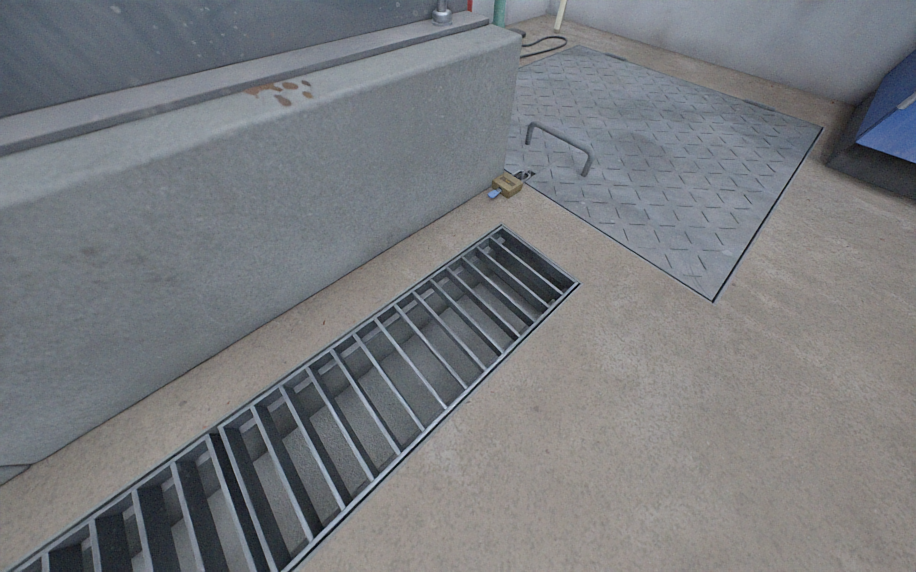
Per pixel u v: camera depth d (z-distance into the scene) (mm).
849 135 535
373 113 243
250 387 276
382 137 264
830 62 660
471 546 215
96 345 210
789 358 307
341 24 255
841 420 273
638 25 876
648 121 600
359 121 239
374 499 230
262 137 198
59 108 178
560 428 263
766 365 302
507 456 249
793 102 670
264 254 257
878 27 593
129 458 241
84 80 182
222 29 208
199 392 273
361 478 348
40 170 152
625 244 397
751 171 505
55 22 163
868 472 249
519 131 564
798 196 468
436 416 286
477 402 274
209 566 209
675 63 795
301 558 211
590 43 873
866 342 320
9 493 226
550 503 231
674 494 236
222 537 315
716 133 579
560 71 742
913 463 254
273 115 196
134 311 213
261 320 304
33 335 181
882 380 296
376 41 262
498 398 276
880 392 289
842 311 343
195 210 199
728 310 340
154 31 188
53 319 183
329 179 254
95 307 194
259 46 227
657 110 630
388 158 284
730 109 641
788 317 336
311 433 263
